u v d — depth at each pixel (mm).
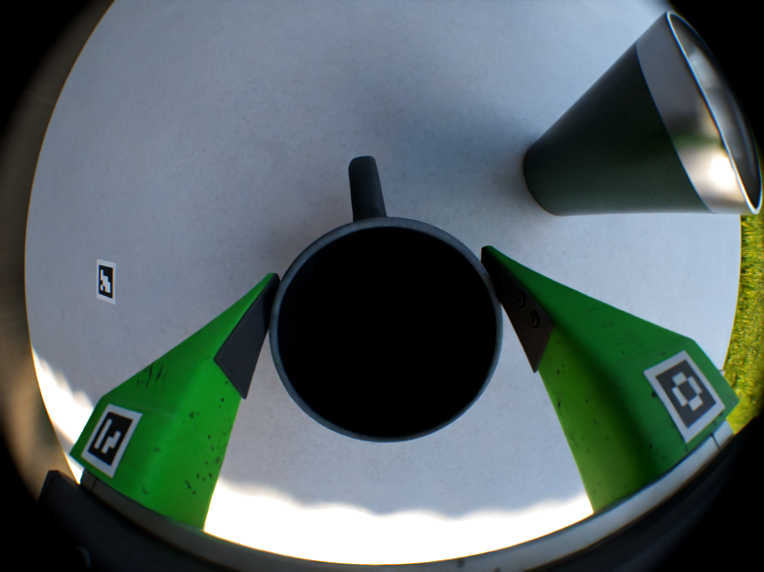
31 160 164
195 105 167
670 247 172
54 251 179
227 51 162
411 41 162
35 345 194
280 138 170
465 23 158
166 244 177
